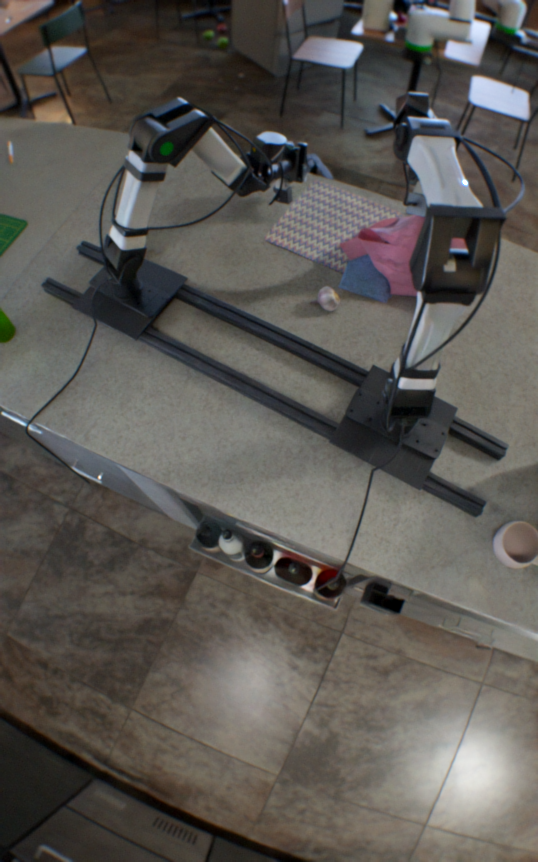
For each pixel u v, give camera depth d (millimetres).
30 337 1056
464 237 598
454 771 1512
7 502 1912
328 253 1140
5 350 1044
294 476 932
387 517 901
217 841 1314
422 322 673
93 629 1723
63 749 1536
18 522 1880
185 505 1319
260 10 2724
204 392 1000
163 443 957
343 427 931
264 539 1441
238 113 2933
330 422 942
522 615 823
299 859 1391
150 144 737
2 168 1314
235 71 3178
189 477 930
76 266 1137
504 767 1507
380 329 1061
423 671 1668
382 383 968
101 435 963
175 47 3377
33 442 1634
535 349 1047
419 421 926
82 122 2945
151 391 1001
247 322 1030
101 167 1290
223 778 1516
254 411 983
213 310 1047
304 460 944
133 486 1431
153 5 3812
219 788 1501
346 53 2532
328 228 1174
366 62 3260
